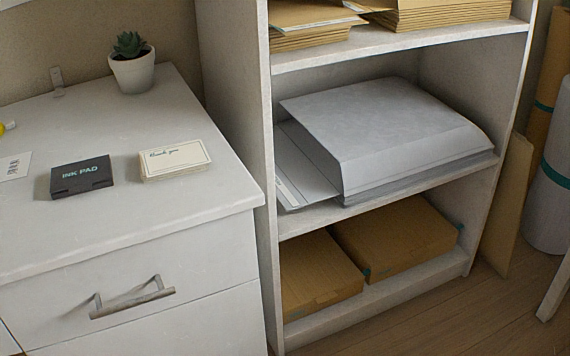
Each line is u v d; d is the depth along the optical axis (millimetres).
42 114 902
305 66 805
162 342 790
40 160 767
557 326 1328
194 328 805
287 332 1253
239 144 1009
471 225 1416
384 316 1408
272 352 1314
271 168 896
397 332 1359
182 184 707
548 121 1696
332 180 1094
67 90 986
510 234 1375
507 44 1082
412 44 879
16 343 645
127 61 892
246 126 926
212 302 787
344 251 1472
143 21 1019
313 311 1299
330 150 1055
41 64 958
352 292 1335
